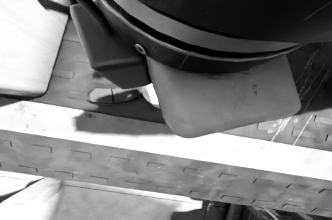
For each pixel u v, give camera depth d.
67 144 0.253
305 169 0.269
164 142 0.255
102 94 0.235
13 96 0.247
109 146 0.256
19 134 0.248
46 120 0.244
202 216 1.027
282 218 0.769
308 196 0.296
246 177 0.275
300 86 0.272
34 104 0.243
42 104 0.243
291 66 0.271
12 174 0.957
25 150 0.262
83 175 0.289
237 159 0.262
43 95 0.249
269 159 0.265
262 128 0.269
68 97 0.251
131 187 0.303
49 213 0.974
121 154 0.258
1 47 0.166
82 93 0.251
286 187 0.285
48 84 0.247
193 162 0.264
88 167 0.277
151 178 0.286
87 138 0.248
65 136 0.246
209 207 1.028
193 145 0.257
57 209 0.976
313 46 0.271
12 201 0.707
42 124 0.244
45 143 0.252
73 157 0.266
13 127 0.242
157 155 0.261
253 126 0.269
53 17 0.218
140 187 0.301
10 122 0.241
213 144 0.259
